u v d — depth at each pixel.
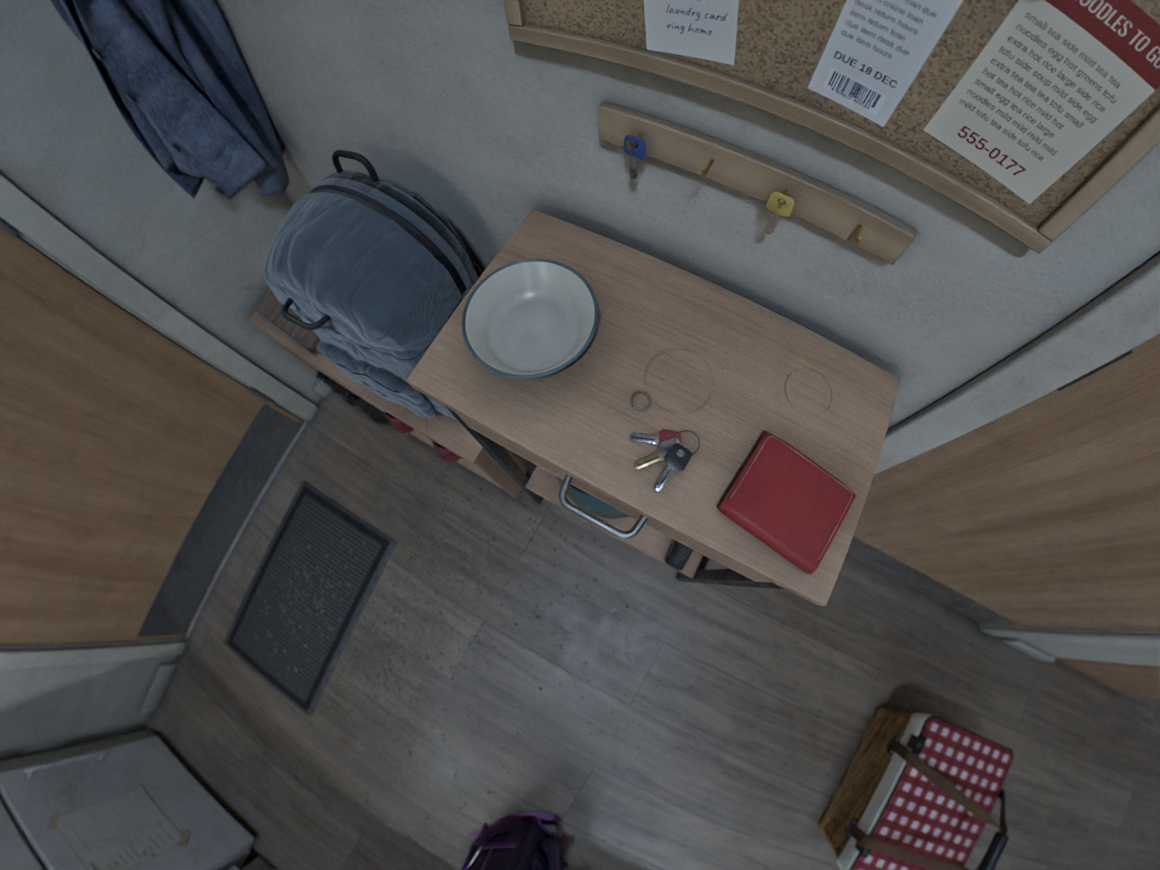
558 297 0.498
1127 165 0.165
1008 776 0.941
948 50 0.192
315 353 0.944
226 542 1.233
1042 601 0.751
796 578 0.406
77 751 0.768
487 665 1.151
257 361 1.104
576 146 0.446
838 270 0.412
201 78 0.480
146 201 0.648
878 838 0.741
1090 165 0.186
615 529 0.498
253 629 1.177
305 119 0.619
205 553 1.159
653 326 0.494
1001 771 0.756
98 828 0.606
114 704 0.923
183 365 0.891
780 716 1.076
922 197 0.296
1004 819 0.606
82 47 0.403
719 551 0.419
